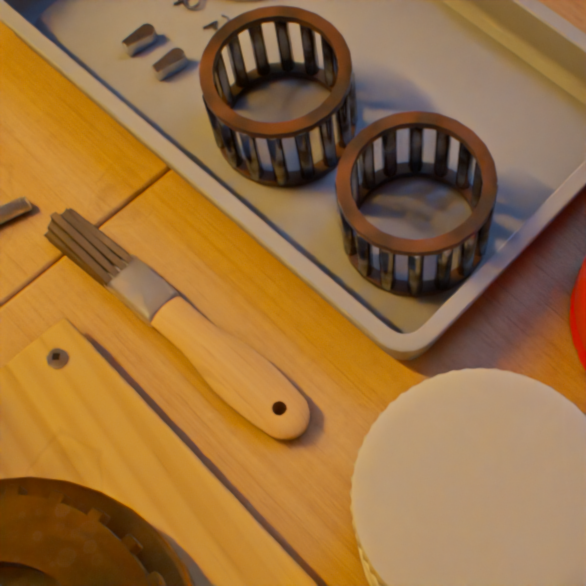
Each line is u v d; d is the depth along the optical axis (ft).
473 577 1.131
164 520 1.379
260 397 1.448
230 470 1.451
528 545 1.141
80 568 1.255
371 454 1.182
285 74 1.653
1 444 1.423
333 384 1.490
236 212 1.479
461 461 1.176
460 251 1.452
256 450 1.460
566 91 1.632
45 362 1.463
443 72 1.651
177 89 1.656
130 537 1.270
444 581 1.130
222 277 1.554
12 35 1.718
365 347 1.508
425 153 1.601
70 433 1.425
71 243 1.539
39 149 1.641
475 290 1.426
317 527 1.420
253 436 1.467
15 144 1.645
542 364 1.491
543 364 1.491
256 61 1.613
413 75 1.651
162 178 1.618
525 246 1.450
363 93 1.642
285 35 1.565
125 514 1.332
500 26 1.663
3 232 1.592
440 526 1.151
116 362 1.512
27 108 1.668
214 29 1.686
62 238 1.543
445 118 1.453
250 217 1.476
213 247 1.572
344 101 1.482
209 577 1.352
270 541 1.365
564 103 1.625
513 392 1.202
